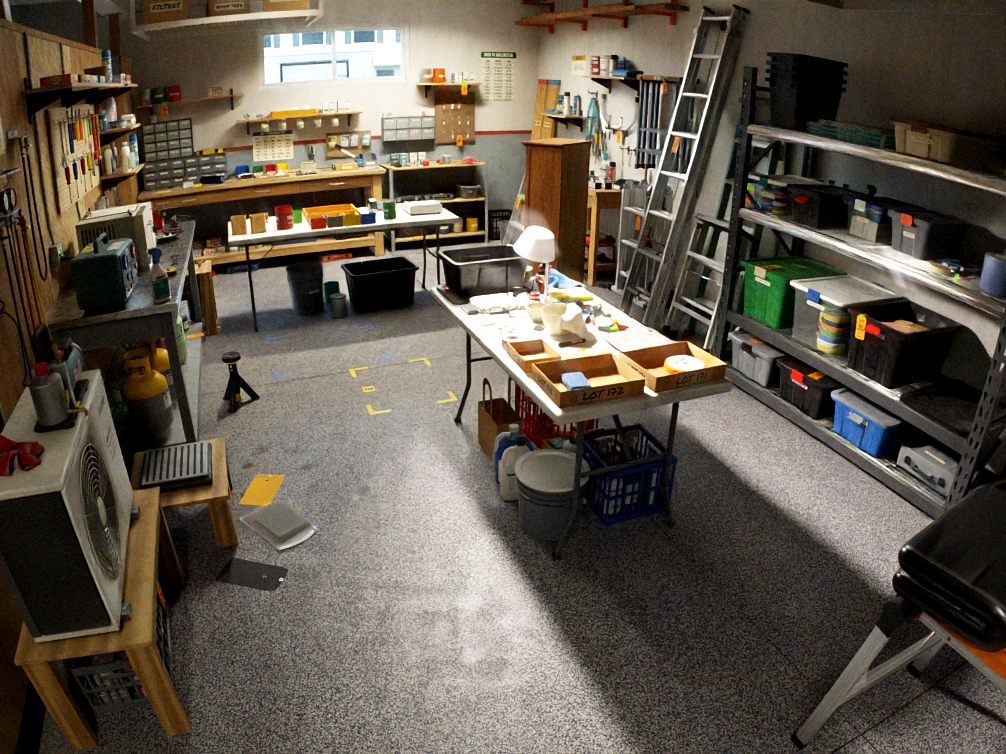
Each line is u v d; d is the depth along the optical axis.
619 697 2.071
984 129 2.799
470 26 6.736
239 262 6.549
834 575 2.590
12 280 2.255
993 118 2.734
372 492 3.100
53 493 1.393
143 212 3.177
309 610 2.387
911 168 2.677
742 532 2.869
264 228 4.673
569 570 2.648
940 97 2.993
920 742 1.798
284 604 2.405
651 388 2.429
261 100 6.234
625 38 5.589
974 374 3.150
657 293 4.861
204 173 6.062
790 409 3.735
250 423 3.650
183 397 2.994
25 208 2.455
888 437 3.177
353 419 3.727
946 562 1.329
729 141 4.668
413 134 7.018
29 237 2.503
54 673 1.555
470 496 3.096
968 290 2.534
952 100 2.929
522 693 2.085
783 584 2.555
